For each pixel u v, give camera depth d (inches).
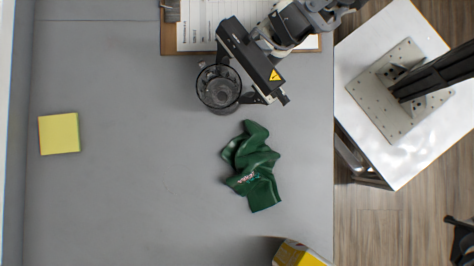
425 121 52.01
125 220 34.21
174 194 34.36
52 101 34.95
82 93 34.99
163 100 34.93
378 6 72.13
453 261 28.43
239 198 34.32
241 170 33.03
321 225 34.14
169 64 35.15
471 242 29.54
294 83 35.00
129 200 34.33
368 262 68.96
